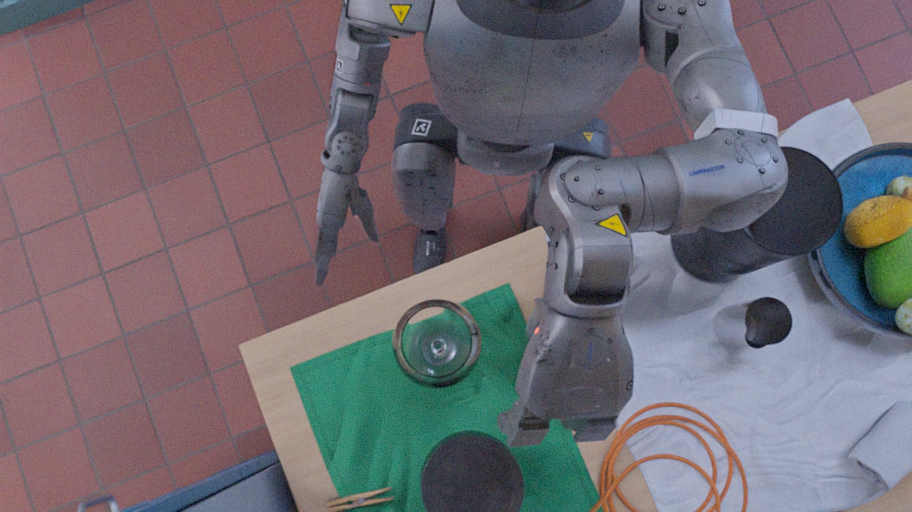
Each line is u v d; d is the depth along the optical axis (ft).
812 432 2.812
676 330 2.864
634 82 6.099
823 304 2.880
